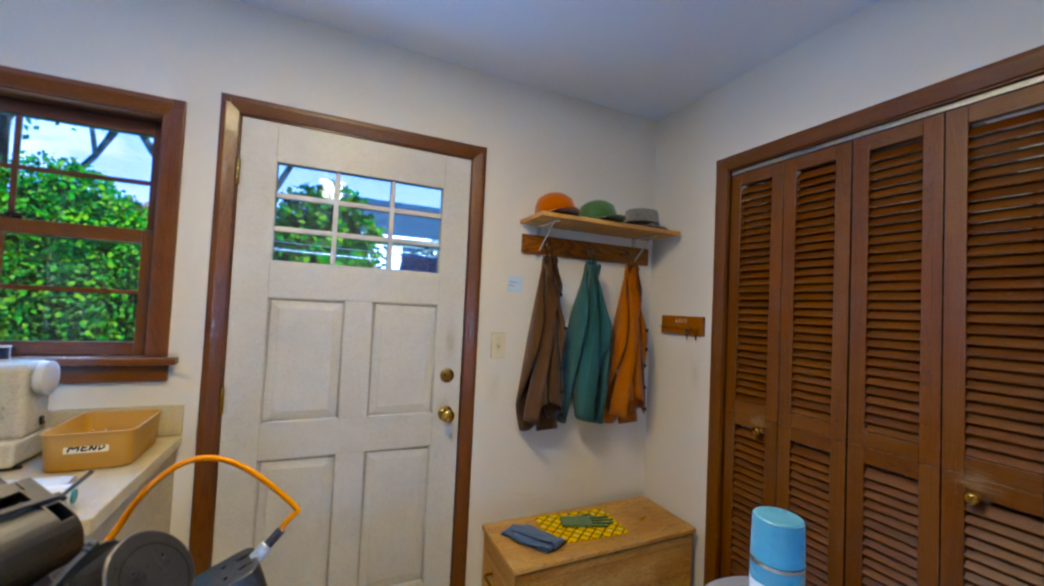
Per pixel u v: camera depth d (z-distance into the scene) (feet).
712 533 6.255
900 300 4.482
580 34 5.523
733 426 6.128
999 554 3.697
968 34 4.025
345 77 5.693
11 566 0.961
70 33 4.562
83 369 4.538
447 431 6.207
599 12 5.100
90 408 4.575
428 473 6.090
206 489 4.975
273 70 5.345
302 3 5.184
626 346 6.934
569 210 6.195
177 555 1.079
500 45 5.835
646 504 7.121
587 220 6.327
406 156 6.013
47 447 3.707
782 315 5.561
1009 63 3.729
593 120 7.332
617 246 7.433
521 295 6.726
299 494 5.412
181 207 4.941
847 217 4.922
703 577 6.402
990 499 3.750
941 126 4.199
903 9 4.507
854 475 4.711
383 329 5.861
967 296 3.977
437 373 6.157
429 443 6.097
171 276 4.854
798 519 1.884
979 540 3.836
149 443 4.403
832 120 5.042
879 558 4.478
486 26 5.452
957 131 4.089
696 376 6.738
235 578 1.172
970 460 3.879
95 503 3.240
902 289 4.419
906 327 4.377
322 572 5.523
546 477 6.870
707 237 6.696
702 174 6.859
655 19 5.176
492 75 6.568
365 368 5.753
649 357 7.740
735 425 6.126
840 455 4.848
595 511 6.774
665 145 7.674
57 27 4.520
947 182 4.134
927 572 4.105
